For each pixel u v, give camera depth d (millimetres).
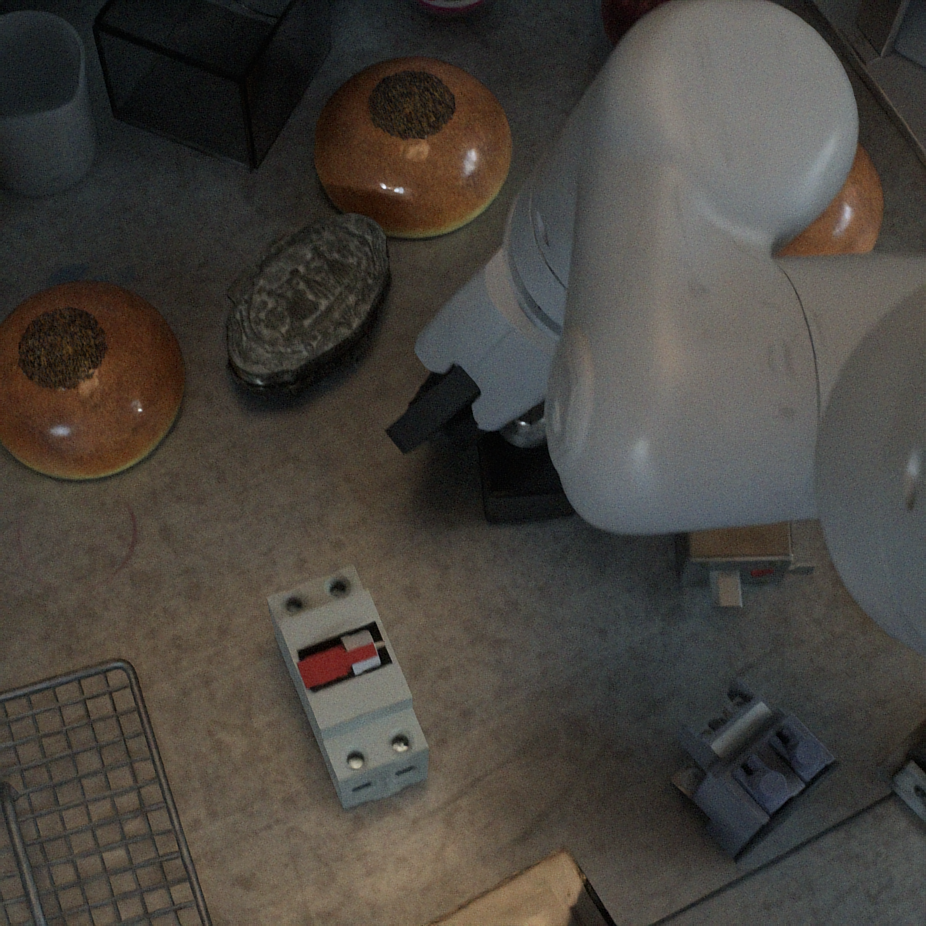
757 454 484
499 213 846
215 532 783
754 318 485
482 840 734
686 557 753
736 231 499
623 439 481
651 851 734
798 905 726
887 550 343
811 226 806
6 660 758
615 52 511
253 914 720
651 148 496
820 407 485
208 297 826
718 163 494
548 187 570
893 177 860
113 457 775
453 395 688
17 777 739
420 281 832
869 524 348
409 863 730
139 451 782
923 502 324
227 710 753
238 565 777
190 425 802
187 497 789
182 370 796
